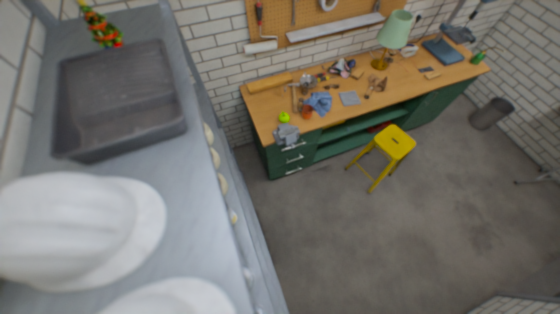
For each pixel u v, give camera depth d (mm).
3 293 383
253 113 1620
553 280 1924
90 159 486
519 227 2137
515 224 2150
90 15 599
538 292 1878
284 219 2123
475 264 1972
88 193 361
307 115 1551
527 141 2492
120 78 579
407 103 2152
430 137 2619
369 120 2113
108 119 553
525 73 2315
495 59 2518
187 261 413
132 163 507
